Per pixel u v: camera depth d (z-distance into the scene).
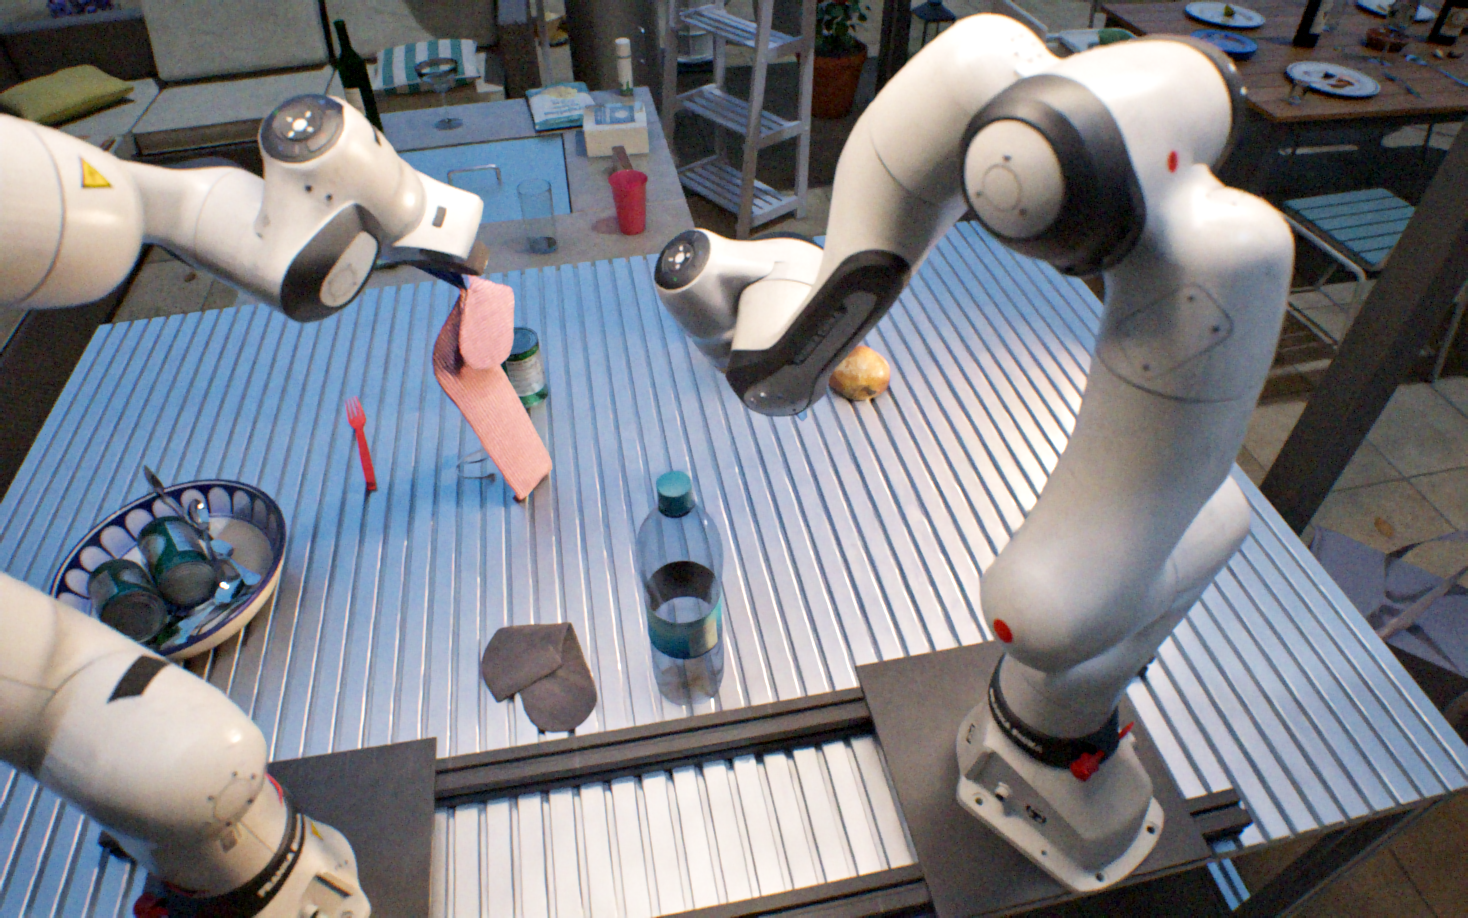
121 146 3.153
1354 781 0.940
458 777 0.919
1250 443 2.473
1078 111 0.460
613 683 1.047
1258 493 1.257
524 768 0.927
